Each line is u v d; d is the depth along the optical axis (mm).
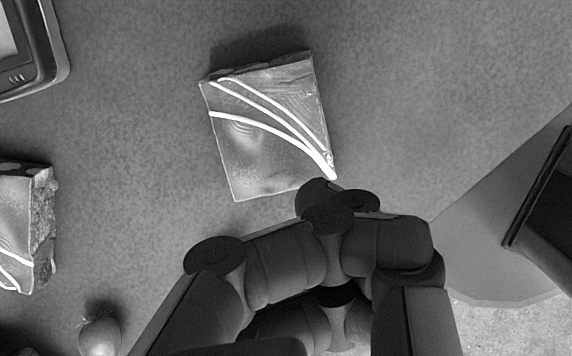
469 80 226
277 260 103
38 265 236
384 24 221
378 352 90
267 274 102
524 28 220
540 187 901
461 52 223
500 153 234
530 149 898
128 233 249
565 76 224
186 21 223
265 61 226
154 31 224
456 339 91
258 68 207
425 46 223
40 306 261
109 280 256
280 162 214
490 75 225
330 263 108
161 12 222
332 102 230
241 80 205
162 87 230
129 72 229
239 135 212
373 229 106
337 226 107
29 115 235
